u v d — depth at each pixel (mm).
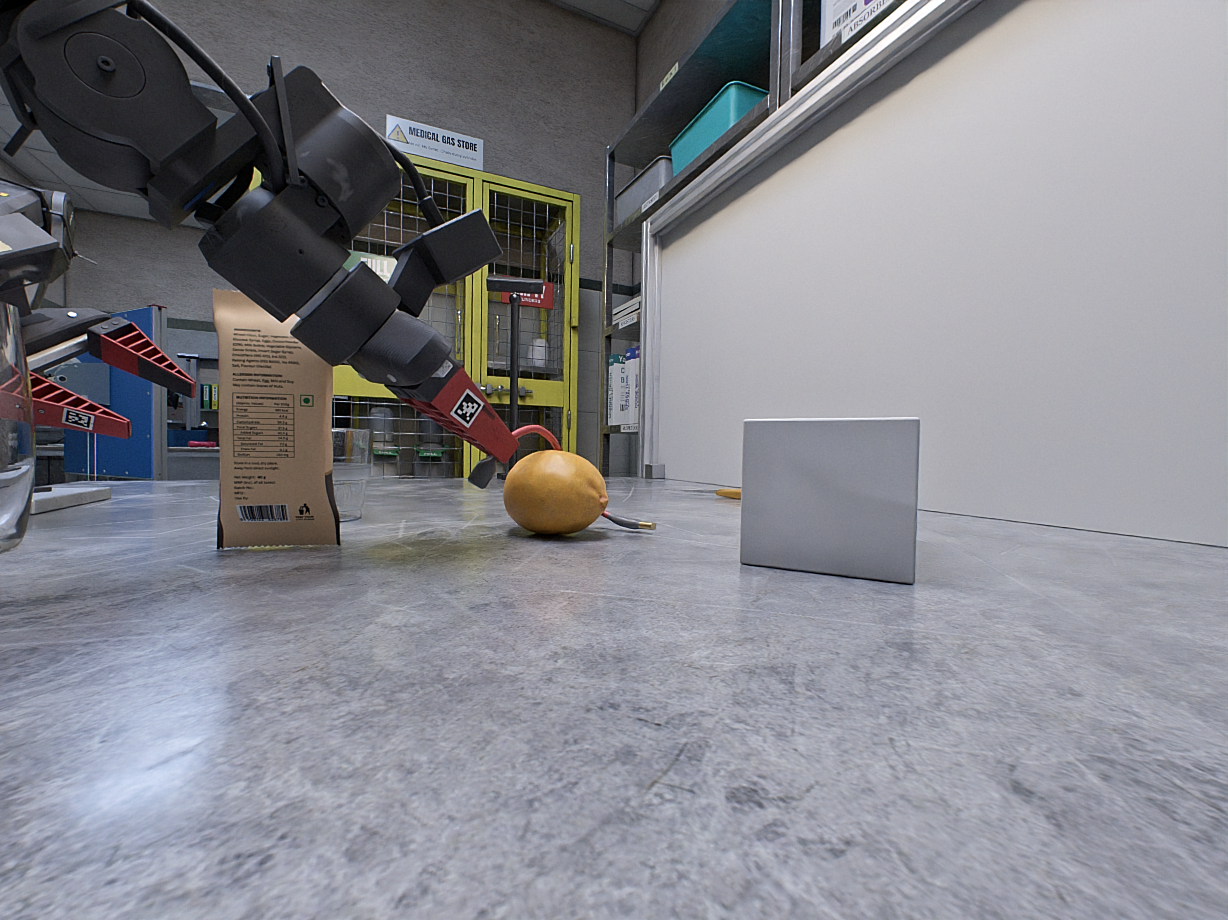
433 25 2200
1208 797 114
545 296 1989
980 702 156
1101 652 198
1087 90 523
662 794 112
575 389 2052
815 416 848
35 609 225
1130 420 491
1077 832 103
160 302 4945
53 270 670
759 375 973
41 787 111
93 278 4735
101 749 125
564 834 100
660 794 112
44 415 417
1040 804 111
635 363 1736
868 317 756
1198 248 451
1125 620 237
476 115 2287
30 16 212
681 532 464
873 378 748
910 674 175
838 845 99
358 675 167
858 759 126
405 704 149
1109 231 506
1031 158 568
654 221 1283
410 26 2162
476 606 241
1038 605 258
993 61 604
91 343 479
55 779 114
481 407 363
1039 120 561
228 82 251
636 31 2569
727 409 1063
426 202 330
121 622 211
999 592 282
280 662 176
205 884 87
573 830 101
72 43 220
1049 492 551
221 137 263
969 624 228
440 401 334
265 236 272
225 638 196
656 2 2400
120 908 83
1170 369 467
